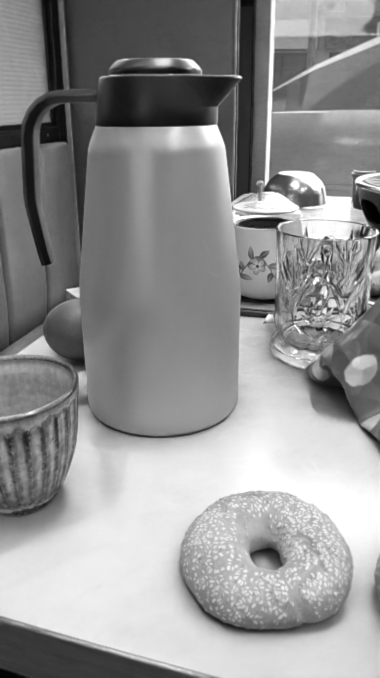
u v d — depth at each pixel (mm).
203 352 401
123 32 1444
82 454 399
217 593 260
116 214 368
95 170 374
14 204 1316
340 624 265
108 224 373
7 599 280
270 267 664
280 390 487
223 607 258
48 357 360
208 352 403
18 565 301
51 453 317
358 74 3445
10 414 371
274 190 1347
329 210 1307
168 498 354
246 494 318
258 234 656
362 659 247
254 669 244
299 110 3532
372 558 305
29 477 313
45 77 1482
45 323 523
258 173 1726
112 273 380
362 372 424
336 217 1226
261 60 1603
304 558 275
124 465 387
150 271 372
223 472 379
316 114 3493
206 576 267
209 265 384
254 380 505
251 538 298
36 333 1397
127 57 1465
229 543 281
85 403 468
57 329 512
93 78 1513
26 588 286
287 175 1345
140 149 353
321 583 262
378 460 390
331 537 284
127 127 356
